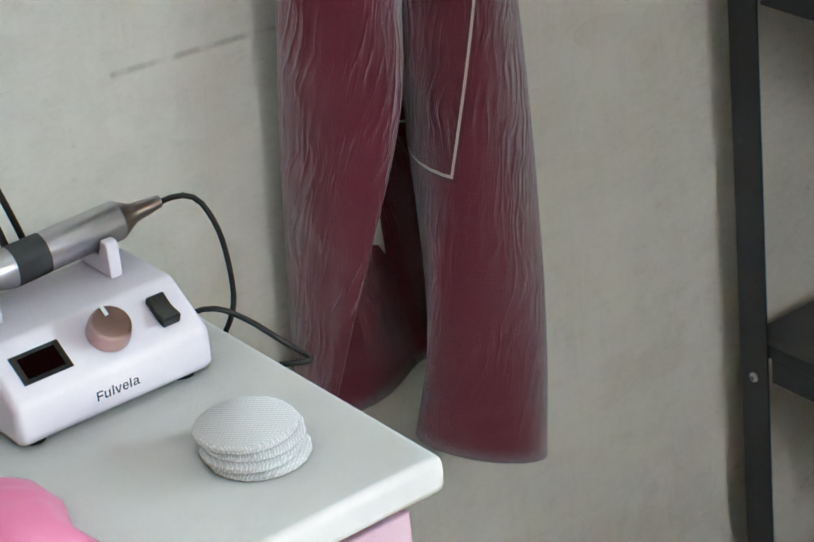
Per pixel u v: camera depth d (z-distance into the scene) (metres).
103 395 1.338
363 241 1.633
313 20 1.581
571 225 1.901
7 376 1.316
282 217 1.716
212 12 1.626
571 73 1.851
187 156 1.649
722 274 2.031
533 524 1.977
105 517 1.254
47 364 1.326
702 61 1.938
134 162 1.623
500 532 1.955
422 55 1.623
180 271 1.674
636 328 1.984
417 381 1.847
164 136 1.632
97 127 1.596
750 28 1.873
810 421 2.165
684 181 1.967
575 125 1.871
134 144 1.618
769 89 1.998
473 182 1.641
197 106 1.641
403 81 1.652
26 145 1.566
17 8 1.531
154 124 1.624
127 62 1.595
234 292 1.453
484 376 1.699
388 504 1.262
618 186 1.921
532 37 1.815
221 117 1.657
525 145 1.675
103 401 1.340
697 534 2.113
